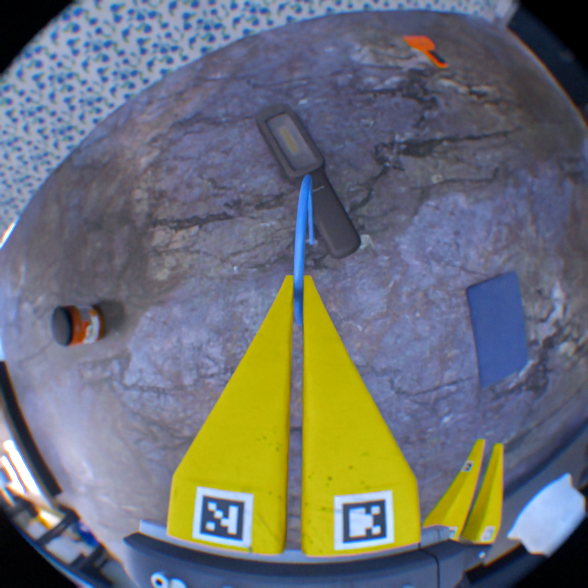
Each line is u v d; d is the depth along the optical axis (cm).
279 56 31.4
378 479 6.0
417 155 29.2
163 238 32.5
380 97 29.7
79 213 34.8
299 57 31.0
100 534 35.6
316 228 30.4
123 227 33.4
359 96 30.0
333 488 5.9
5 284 38.8
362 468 6.3
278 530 5.0
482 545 12.6
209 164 32.0
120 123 34.4
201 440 7.0
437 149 28.9
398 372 29.2
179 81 33.3
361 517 5.1
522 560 52.4
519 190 27.3
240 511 5.3
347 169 30.1
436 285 28.9
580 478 21.2
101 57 21.2
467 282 28.4
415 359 29.0
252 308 31.1
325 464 6.5
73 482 35.8
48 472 39.6
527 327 27.1
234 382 8.7
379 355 29.5
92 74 23.4
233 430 7.3
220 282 31.5
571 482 20.3
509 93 26.9
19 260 37.7
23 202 36.6
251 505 5.5
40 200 37.0
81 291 34.3
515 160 27.3
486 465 27.1
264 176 31.2
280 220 30.9
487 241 28.1
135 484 33.2
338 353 9.7
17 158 25.7
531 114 26.4
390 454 6.6
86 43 16.6
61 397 35.3
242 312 31.2
